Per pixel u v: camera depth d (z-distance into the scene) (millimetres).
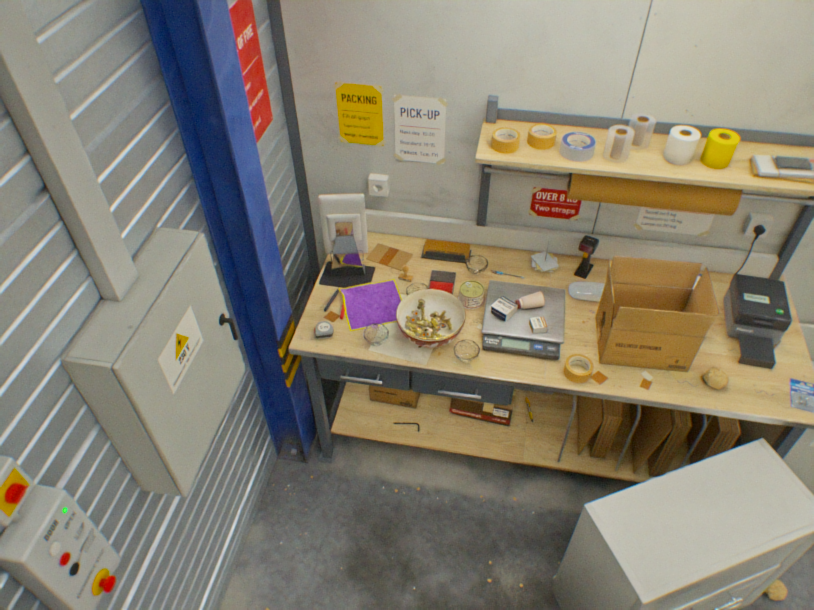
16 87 1206
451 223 2889
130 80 1626
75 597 1538
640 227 2778
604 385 2387
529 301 2561
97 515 1731
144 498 1967
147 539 2019
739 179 2227
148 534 2021
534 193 2755
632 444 3027
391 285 2762
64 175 1360
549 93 2428
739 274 2586
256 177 2093
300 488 3089
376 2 2306
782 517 2171
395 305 2678
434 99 2529
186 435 1868
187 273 1747
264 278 2280
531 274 2808
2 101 1237
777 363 2455
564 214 2804
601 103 2419
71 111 1435
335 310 2664
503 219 2889
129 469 1850
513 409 3182
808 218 2535
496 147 2348
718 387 2358
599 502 2211
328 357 2516
